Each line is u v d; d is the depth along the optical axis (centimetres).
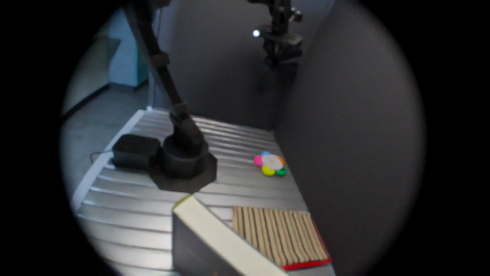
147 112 64.9
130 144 41.2
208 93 69.4
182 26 53.0
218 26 54.5
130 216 31.9
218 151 58.7
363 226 30.8
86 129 149.1
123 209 32.7
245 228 37.0
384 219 26.9
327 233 39.5
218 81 66.8
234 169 53.7
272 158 60.8
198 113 74.6
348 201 36.0
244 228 36.9
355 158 36.6
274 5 33.9
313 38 58.2
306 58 63.1
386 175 28.7
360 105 37.4
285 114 74.1
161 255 28.1
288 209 47.0
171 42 55.7
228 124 77.2
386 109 30.8
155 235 30.7
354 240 31.9
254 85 69.5
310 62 61.3
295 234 39.3
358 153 36.0
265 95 72.8
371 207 30.3
